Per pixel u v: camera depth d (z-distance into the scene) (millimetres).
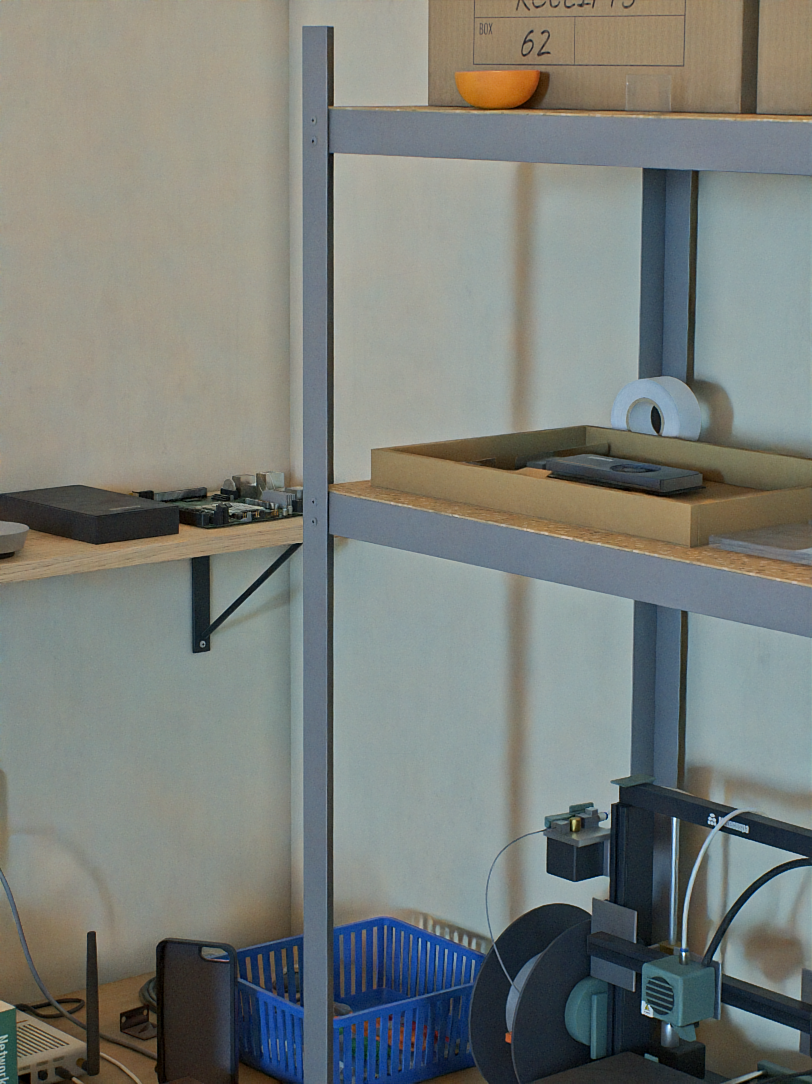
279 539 2964
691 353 2748
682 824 2831
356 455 3179
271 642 3297
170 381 3149
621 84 2256
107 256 3069
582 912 2740
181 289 3141
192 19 3100
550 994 2636
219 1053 2836
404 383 3098
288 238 3231
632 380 2817
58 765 3121
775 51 2128
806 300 2624
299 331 3236
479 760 3069
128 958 3223
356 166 3122
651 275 2723
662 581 2140
